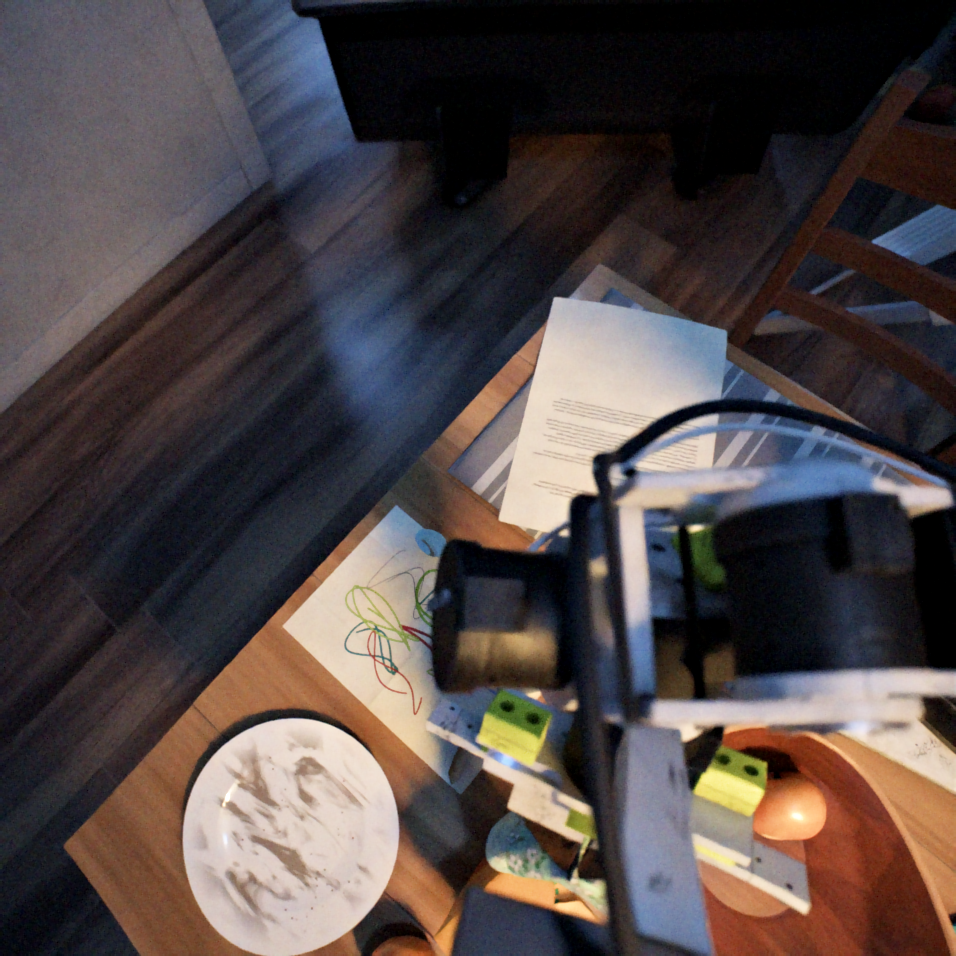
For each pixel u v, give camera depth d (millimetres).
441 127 1521
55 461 1535
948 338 1593
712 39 1305
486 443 708
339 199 1809
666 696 263
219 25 2129
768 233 1726
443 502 688
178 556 1439
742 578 198
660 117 1520
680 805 231
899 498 176
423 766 593
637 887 198
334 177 1840
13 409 1592
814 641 175
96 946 1169
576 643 177
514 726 309
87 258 1539
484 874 499
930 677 172
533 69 1384
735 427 285
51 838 1231
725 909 531
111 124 1373
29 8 1159
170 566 1431
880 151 711
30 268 1429
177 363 1626
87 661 1356
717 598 249
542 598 245
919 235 1320
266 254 1745
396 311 1665
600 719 164
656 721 181
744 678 191
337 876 554
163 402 1585
